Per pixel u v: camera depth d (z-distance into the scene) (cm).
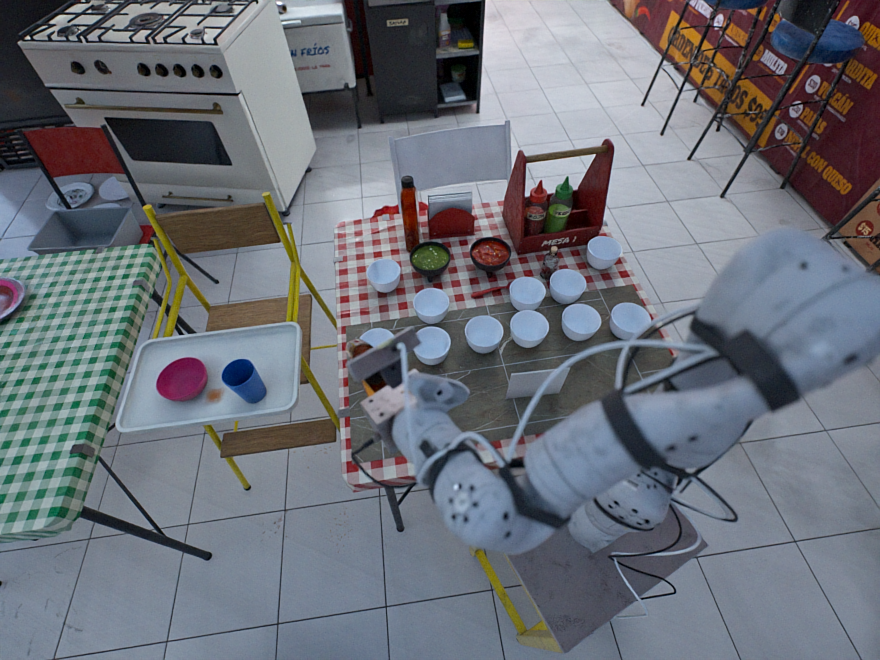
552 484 37.8
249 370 94.1
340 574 142.9
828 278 29.2
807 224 228.6
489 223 129.1
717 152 267.2
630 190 249.4
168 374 97.3
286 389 97.2
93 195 264.8
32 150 158.6
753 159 261.9
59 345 109.0
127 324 112.5
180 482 162.3
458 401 56.6
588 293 112.3
